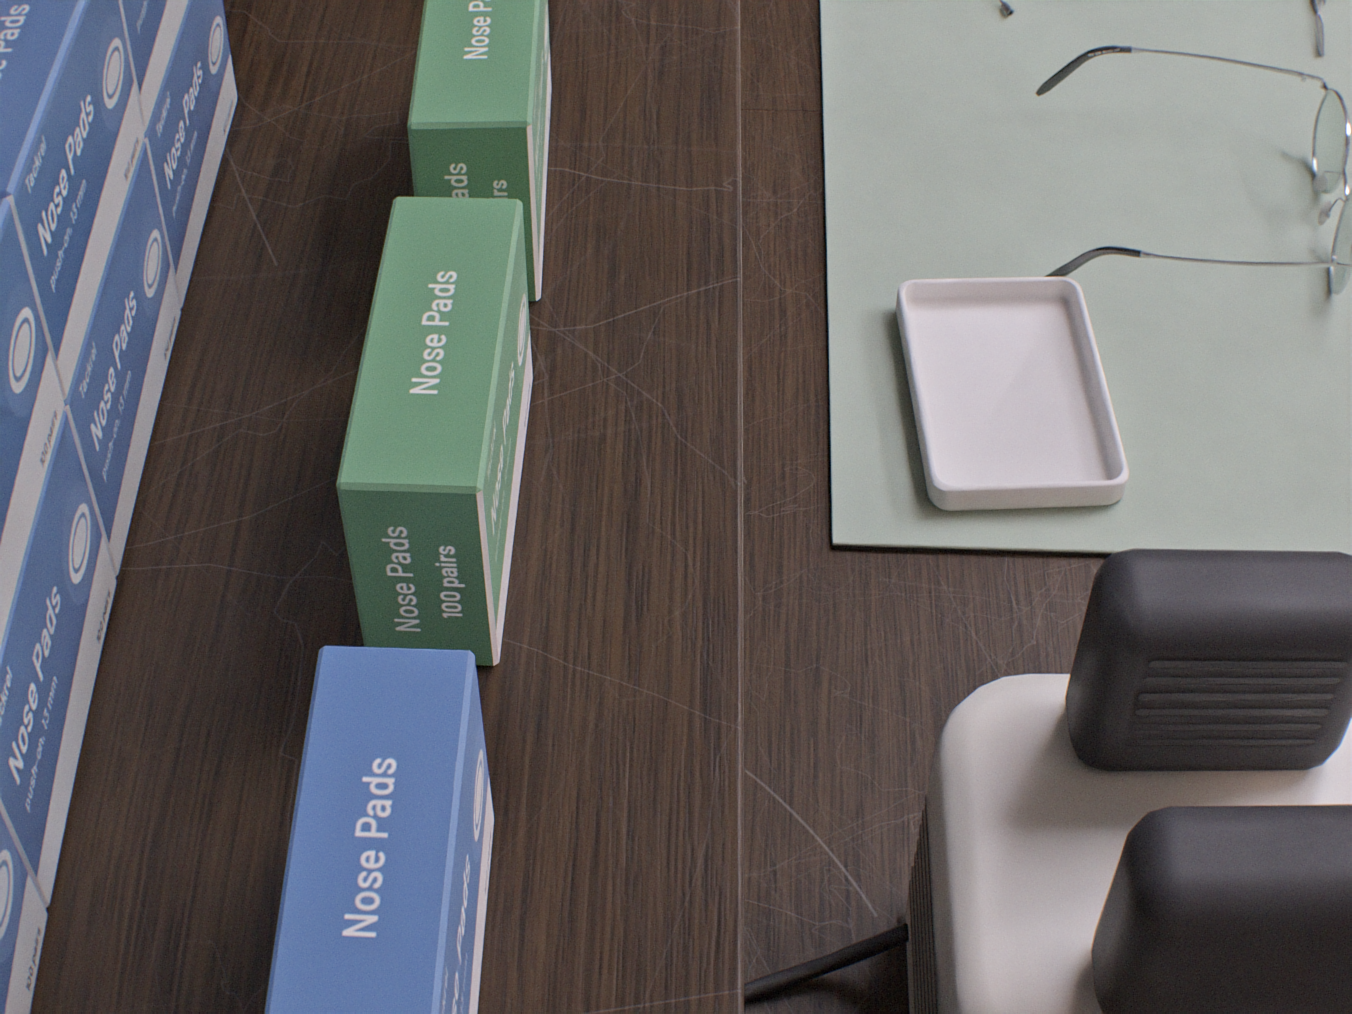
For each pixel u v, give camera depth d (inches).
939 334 35.56
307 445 15.01
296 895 10.67
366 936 10.52
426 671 11.60
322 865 10.79
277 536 14.47
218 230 16.49
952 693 31.13
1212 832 20.67
